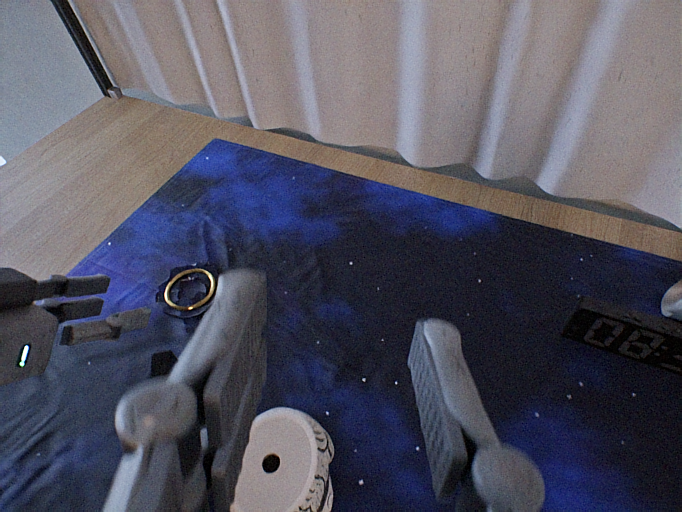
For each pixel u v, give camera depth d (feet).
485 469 0.306
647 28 1.452
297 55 2.171
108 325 1.291
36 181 2.456
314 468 0.929
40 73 3.737
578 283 1.733
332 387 1.542
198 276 1.896
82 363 1.689
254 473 0.934
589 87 1.658
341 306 1.755
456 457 0.318
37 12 3.151
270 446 0.966
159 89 2.879
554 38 1.636
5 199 2.375
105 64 2.936
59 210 2.282
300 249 1.969
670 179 1.794
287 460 0.945
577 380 1.487
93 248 2.085
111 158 2.540
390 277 1.827
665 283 1.701
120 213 2.229
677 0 1.379
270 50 2.242
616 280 1.727
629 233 1.874
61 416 1.560
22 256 2.089
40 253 2.092
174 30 2.495
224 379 0.304
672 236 1.845
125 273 1.964
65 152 2.616
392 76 2.065
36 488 1.413
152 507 0.227
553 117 1.862
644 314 1.403
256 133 2.584
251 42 2.211
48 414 1.569
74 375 1.659
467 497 0.318
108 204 2.281
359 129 2.351
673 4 1.389
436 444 0.358
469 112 2.028
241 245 2.014
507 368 1.533
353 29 1.946
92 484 1.406
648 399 1.431
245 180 2.312
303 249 1.967
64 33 3.181
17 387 1.648
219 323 0.350
